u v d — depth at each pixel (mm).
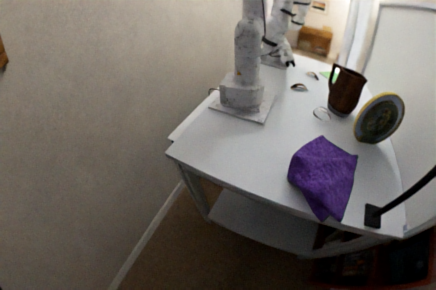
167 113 822
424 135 207
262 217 839
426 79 186
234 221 834
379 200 267
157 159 857
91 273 446
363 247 315
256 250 882
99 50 365
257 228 796
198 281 741
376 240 256
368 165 348
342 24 2840
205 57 963
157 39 570
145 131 710
